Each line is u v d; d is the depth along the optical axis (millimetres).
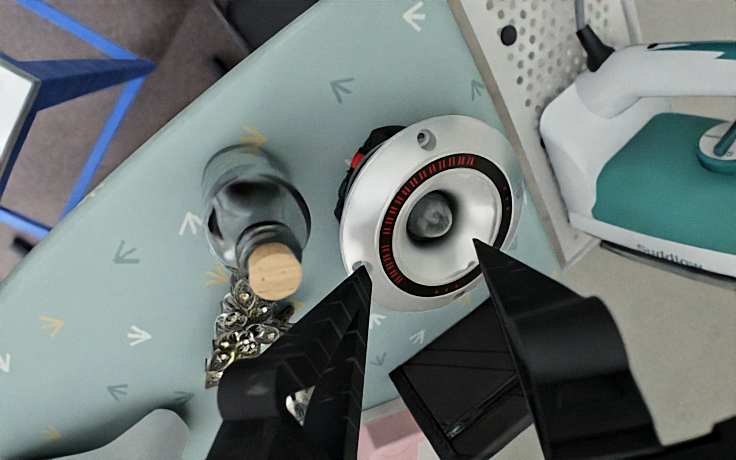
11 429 195
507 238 188
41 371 191
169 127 178
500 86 257
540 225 295
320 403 130
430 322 288
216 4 699
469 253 188
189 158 181
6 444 197
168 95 901
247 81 178
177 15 842
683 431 263
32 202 867
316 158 205
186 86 909
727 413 249
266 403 94
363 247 162
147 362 214
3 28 706
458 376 262
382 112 209
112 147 896
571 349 72
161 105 904
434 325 291
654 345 322
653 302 348
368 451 272
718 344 288
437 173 158
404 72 205
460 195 181
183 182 185
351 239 161
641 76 212
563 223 336
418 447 286
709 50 171
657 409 287
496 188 173
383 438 276
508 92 261
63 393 201
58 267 176
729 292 309
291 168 202
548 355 74
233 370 103
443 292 186
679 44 190
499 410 232
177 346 217
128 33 817
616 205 264
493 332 274
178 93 908
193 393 234
